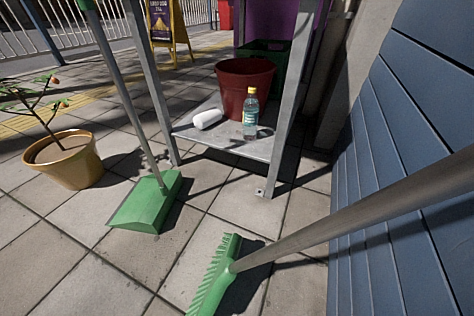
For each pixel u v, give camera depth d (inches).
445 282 8.23
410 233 10.91
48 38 93.20
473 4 11.31
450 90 11.03
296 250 8.34
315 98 48.98
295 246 8.20
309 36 15.30
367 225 5.60
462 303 7.27
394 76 19.99
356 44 28.39
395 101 17.61
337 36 39.48
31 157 29.76
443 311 7.86
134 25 21.70
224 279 15.47
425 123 12.57
